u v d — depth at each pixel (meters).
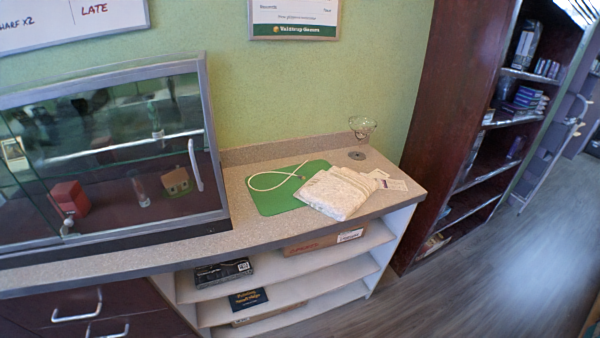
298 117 0.875
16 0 0.343
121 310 0.530
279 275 0.775
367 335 1.063
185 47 0.602
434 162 1.005
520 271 1.289
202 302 0.890
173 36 0.571
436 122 0.951
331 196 0.679
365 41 0.794
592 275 1.147
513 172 1.381
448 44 0.787
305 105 0.858
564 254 1.352
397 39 0.832
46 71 0.462
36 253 0.401
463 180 1.060
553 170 2.587
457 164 0.879
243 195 0.726
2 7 0.335
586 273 1.171
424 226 1.121
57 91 0.281
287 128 0.884
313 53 0.757
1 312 0.371
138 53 0.555
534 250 1.432
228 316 0.848
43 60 0.445
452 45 0.771
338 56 0.794
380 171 0.859
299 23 0.671
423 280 1.338
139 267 0.470
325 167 0.867
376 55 0.842
